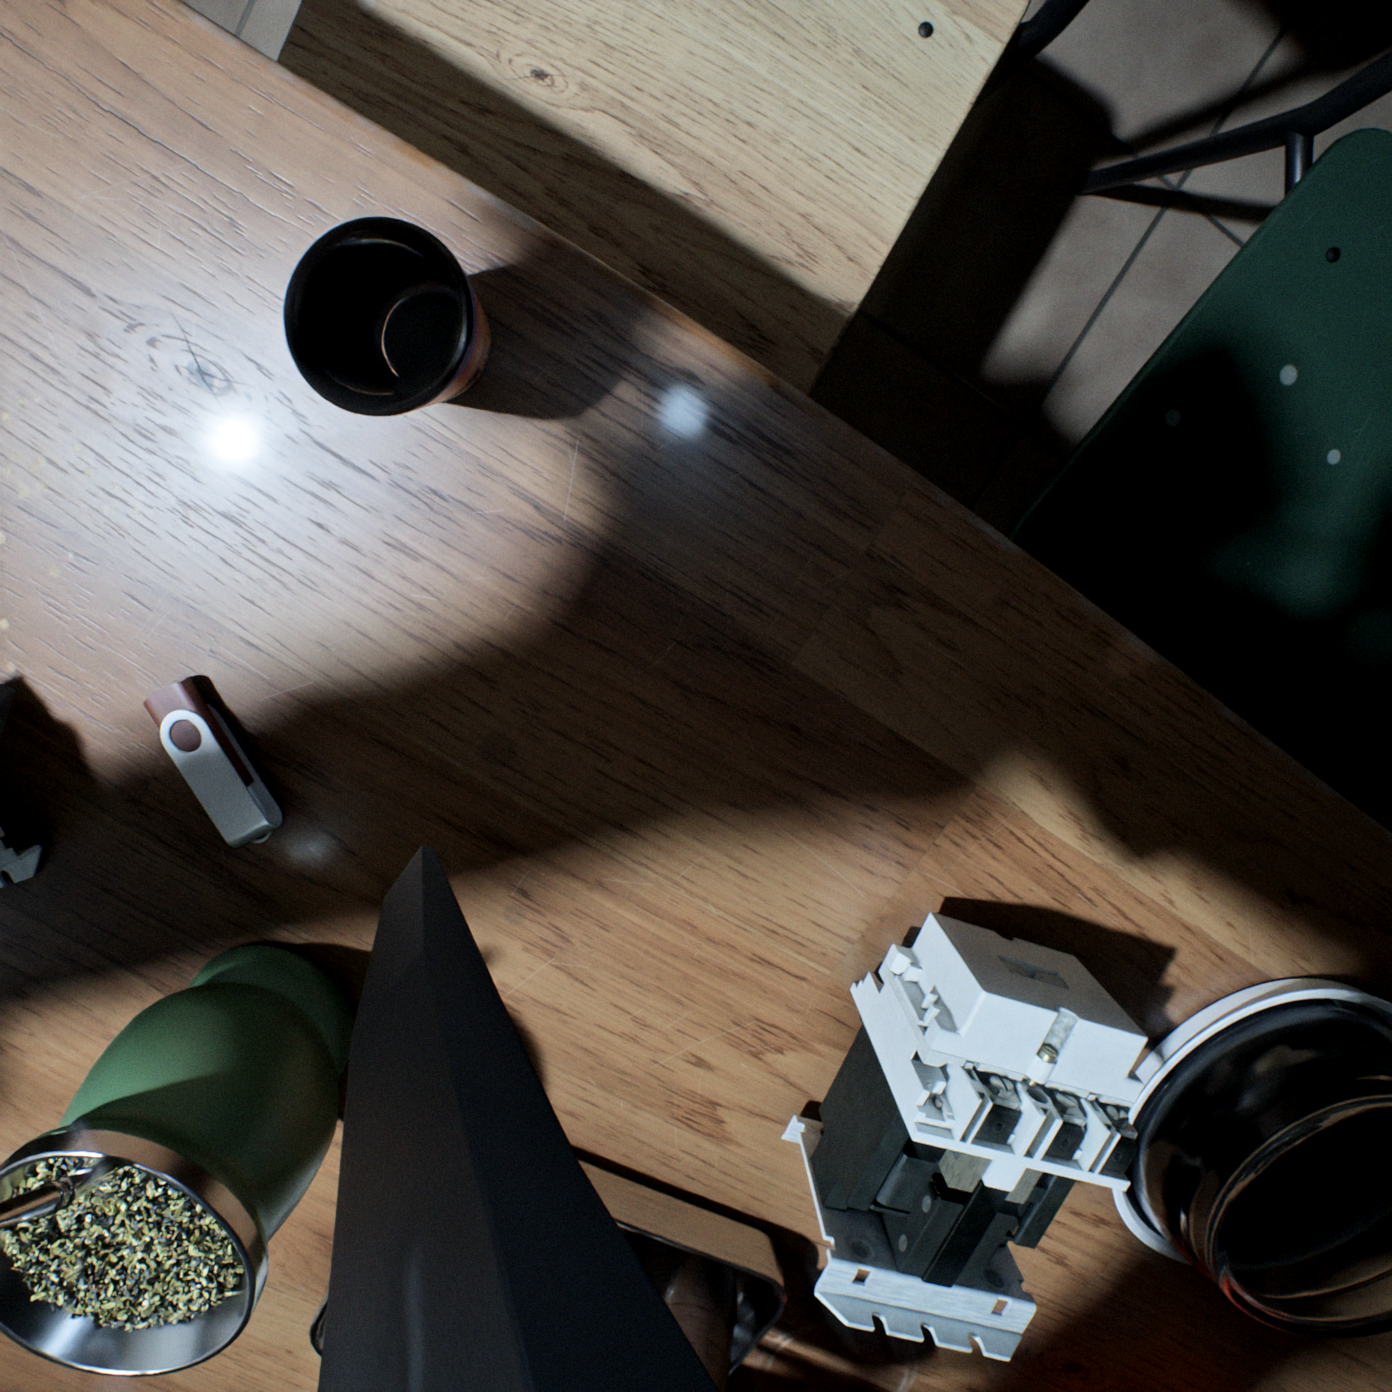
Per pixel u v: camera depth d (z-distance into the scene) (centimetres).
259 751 29.1
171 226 24.7
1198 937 31.4
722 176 51.0
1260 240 51.9
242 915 30.7
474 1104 6.6
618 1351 5.4
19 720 28.7
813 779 29.5
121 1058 23.6
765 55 49.1
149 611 27.8
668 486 27.0
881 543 27.5
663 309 25.7
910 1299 25.4
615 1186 32.6
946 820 30.0
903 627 28.2
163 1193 21.1
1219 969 31.8
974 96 49.8
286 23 86.8
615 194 51.2
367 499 27.0
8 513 26.9
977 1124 23.4
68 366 25.7
